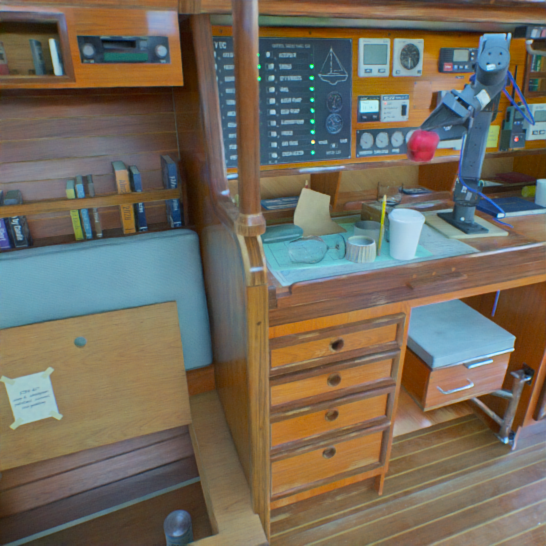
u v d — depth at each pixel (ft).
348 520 4.561
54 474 4.536
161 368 4.201
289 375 3.581
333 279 3.336
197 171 4.023
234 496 3.647
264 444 3.217
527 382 5.008
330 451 4.189
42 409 3.910
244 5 2.121
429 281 3.586
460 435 5.602
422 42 4.568
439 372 4.581
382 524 4.520
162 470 4.815
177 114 4.756
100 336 3.973
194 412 4.533
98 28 2.896
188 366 4.523
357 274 3.401
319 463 4.156
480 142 4.154
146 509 4.541
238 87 2.286
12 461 3.899
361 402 4.017
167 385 4.246
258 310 2.738
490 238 4.315
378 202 4.724
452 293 3.917
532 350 4.902
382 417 4.174
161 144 4.975
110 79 3.033
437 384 4.648
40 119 4.461
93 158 4.743
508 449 5.396
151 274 4.178
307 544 4.334
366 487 4.845
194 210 4.541
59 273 3.877
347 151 4.661
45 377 3.875
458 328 4.923
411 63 4.592
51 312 3.911
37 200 4.643
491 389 5.022
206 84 3.207
